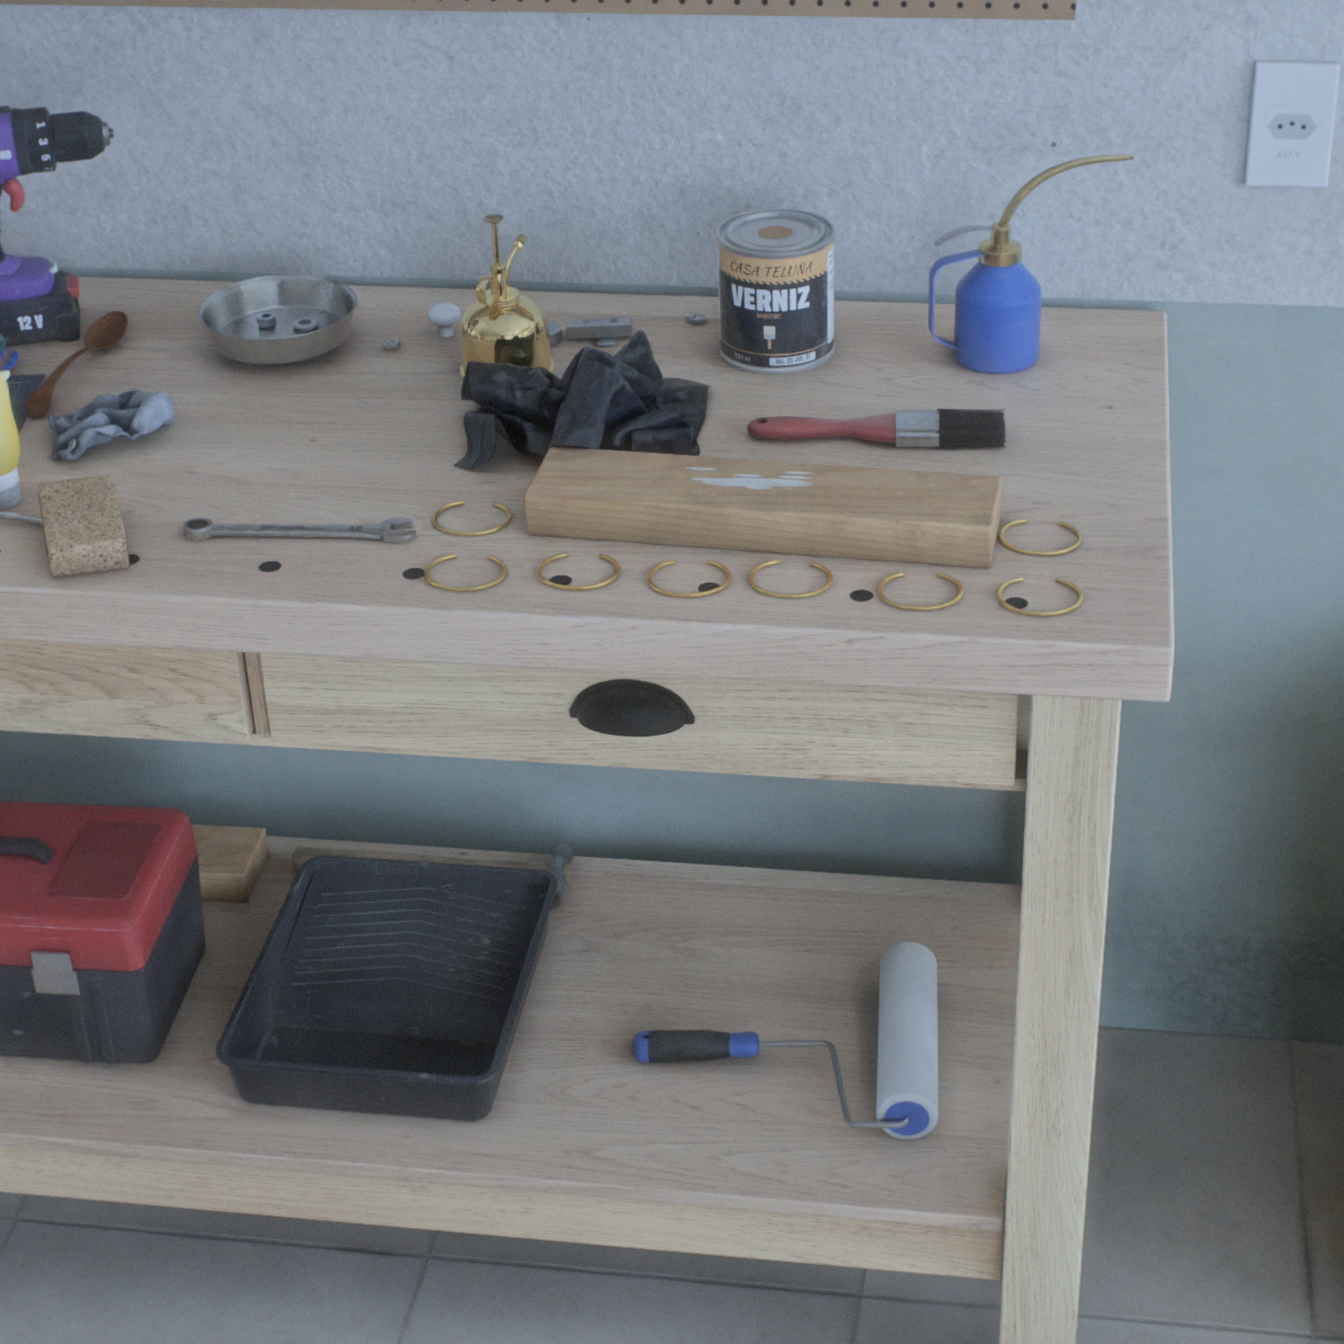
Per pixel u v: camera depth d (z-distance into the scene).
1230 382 2.477
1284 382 2.468
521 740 2.116
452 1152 2.421
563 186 2.477
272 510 2.144
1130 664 1.922
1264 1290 2.566
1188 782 2.728
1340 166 2.347
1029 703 2.172
